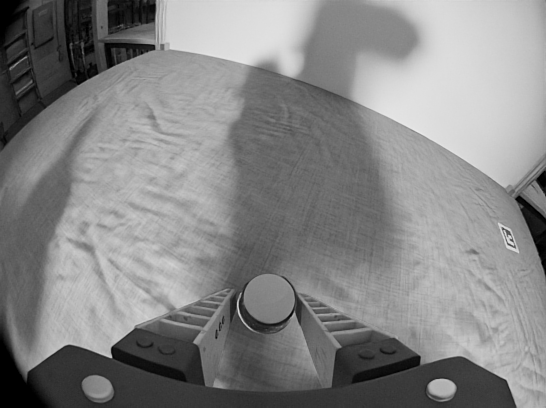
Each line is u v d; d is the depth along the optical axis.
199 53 0.512
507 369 0.141
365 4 0.350
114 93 0.275
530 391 0.100
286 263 0.195
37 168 0.109
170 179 0.209
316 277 0.194
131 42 0.540
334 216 0.253
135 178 0.190
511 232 0.382
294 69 0.508
